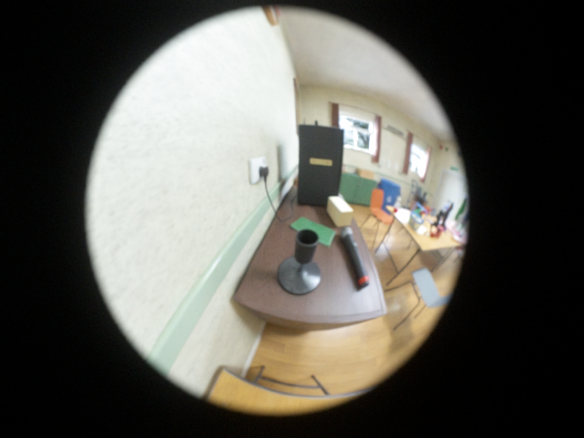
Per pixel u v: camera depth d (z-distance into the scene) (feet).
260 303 0.658
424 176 3.304
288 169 2.908
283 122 1.899
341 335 1.336
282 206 2.038
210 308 0.488
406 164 4.410
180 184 0.348
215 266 0.547
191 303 0.311
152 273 0.181
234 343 0.650
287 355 1.149
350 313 0.463
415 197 4.845
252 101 0.721
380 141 4.989
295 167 4.026
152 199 0.215
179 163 0.318
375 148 5.507
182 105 0.207
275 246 1.211
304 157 1.624
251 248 1.173
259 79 0.672
